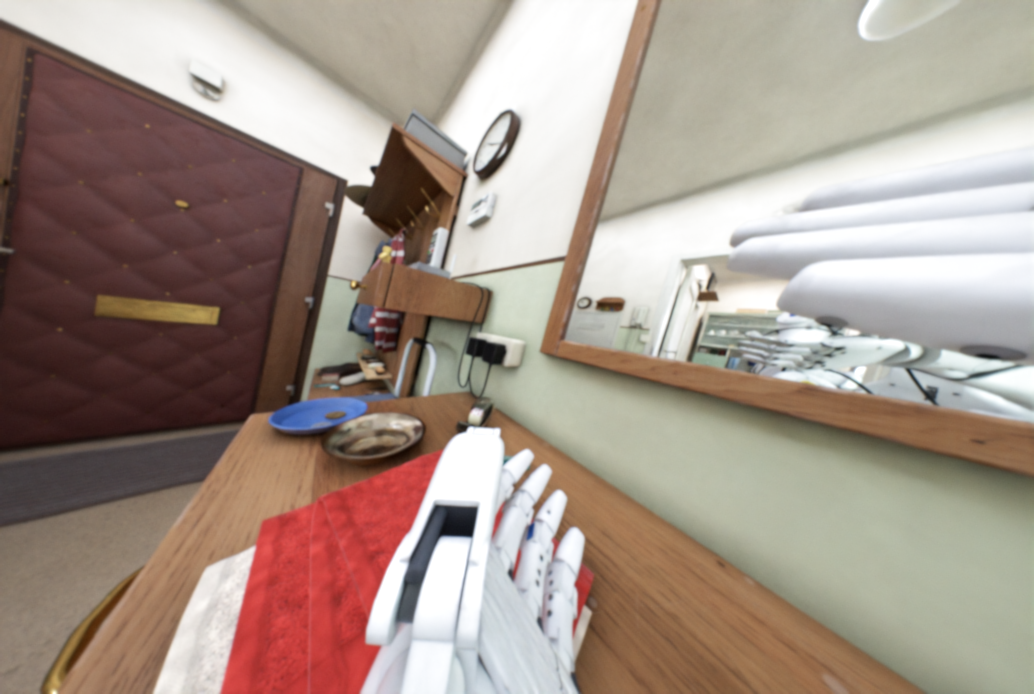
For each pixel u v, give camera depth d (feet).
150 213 2.947
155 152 2.869
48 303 2.641
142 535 2.060
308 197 3.895
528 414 1.336
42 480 2.413
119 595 0.551
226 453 0.769
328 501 0.544
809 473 0.574
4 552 1.800
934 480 0.461
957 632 0.423
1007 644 0.394
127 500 2.350
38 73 2.365
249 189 3.433
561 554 0.379
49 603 1.572
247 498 0.617
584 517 0.729
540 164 1.657
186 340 3.354
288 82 3.513
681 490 0.756
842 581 0.517
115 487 2.458
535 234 1.566
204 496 0.604
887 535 0.487
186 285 3.254
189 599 0.406
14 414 2.663
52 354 2.721
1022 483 0.405
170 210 3.041
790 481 0.593
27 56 2.320
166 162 2.938
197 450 3.170
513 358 1.402
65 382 2.827
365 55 3.428
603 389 1.017
